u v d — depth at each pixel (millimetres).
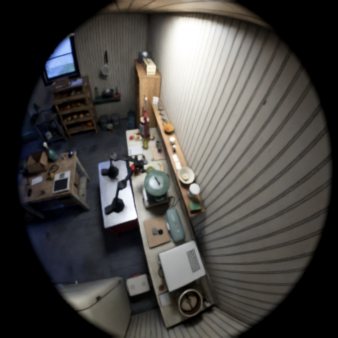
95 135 3151
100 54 2113
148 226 1429
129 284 1504
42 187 1375
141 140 2153
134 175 1777
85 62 2085
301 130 324
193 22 740
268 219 512
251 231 622
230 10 323
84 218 2058
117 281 1349
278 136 422
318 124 257
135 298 1584
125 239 2064
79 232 1902
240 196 688
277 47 310
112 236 2035
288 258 393
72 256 1650
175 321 945
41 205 1704
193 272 1029
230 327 659
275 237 471
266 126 469
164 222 1492
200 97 912
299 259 338
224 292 919
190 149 1227
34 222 1581
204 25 648
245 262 672
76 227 1929
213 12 485
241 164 652
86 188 2367
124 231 2133
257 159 546
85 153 2794
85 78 2251
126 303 1349
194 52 845
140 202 1593
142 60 1839
